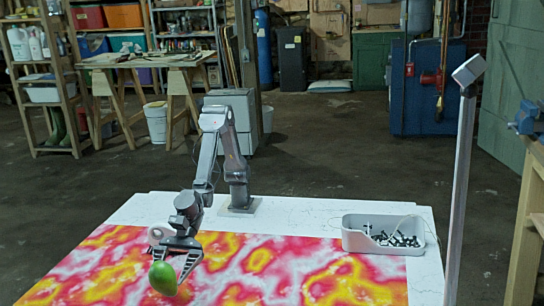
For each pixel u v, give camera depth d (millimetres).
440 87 3973
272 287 1261
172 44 4478
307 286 1255
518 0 3295
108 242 1533
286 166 3932
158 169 4046
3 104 6665
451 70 4071
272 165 3971
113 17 6414
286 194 3439
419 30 4087
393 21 6097
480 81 4515
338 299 1198
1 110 6360
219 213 1645
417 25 4065
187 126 4844
